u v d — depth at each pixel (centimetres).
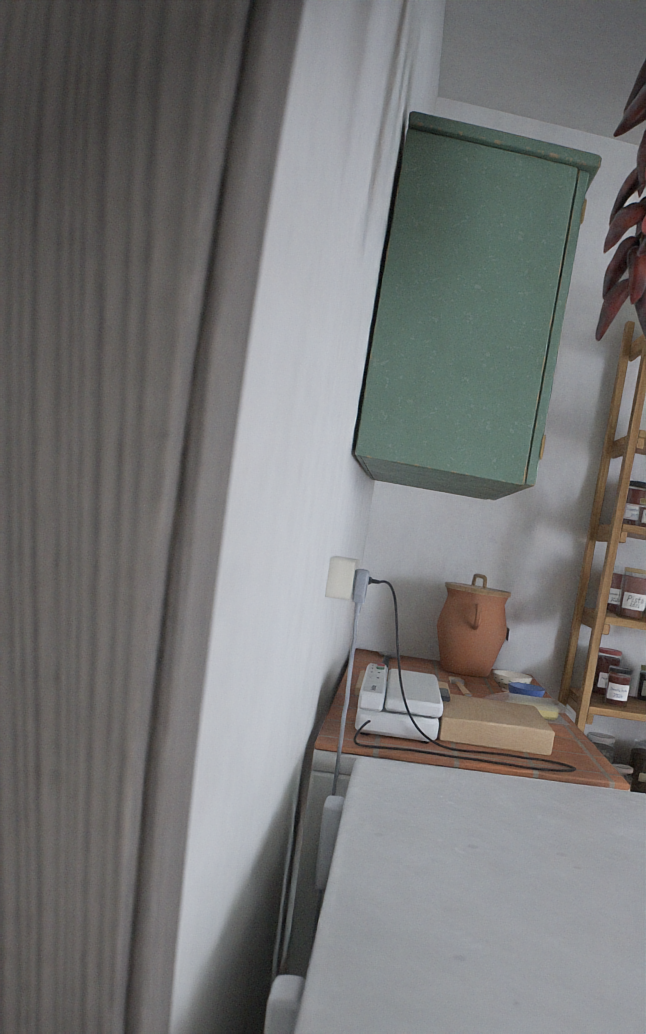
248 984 110.7
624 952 86.1
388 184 137.2
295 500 89.3
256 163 42.5
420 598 276.0
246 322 47.0
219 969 82.5
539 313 153.2
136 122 38.1
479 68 232.7
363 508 225.8
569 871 106.3
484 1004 71.5
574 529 279.7
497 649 257.6
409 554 273.2
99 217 38.5
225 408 45.5
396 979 73.0
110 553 41.0
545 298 152.9
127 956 46.3
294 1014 71.4
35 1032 44.2
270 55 41.0
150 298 39.4
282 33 42.5
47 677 41.5
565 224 151.3
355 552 220.3
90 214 38.4
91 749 42.4
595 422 275.1
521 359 154.1
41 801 42.4
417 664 261.8
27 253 38.3
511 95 245.0
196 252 39.5
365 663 246.3
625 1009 74.7
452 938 82.6
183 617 44.1
